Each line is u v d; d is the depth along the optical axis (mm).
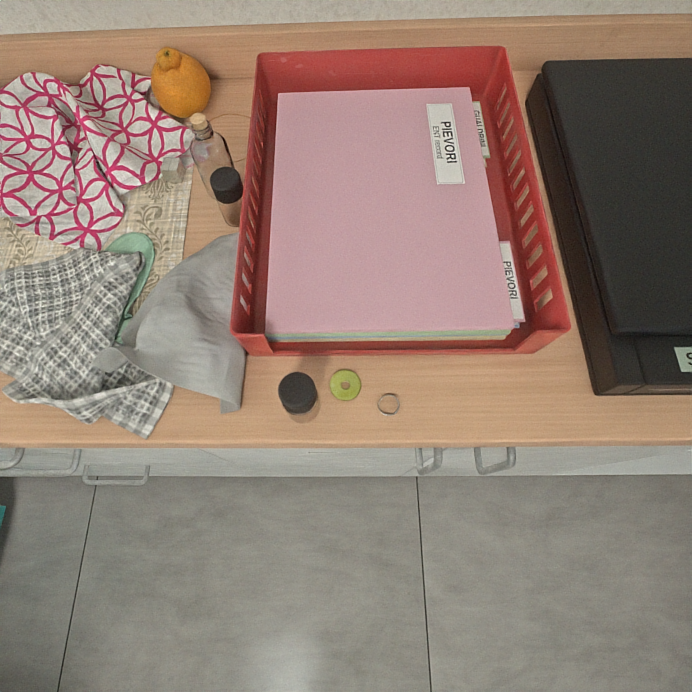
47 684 1073
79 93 574
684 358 368
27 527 1214
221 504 1222
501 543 1162
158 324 402
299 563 1159
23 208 492
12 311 452
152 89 522
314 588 1136
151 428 402
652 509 1180
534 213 422
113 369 402
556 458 751
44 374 417
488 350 411
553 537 1163
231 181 432
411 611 1109
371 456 712
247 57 553
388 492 1220
